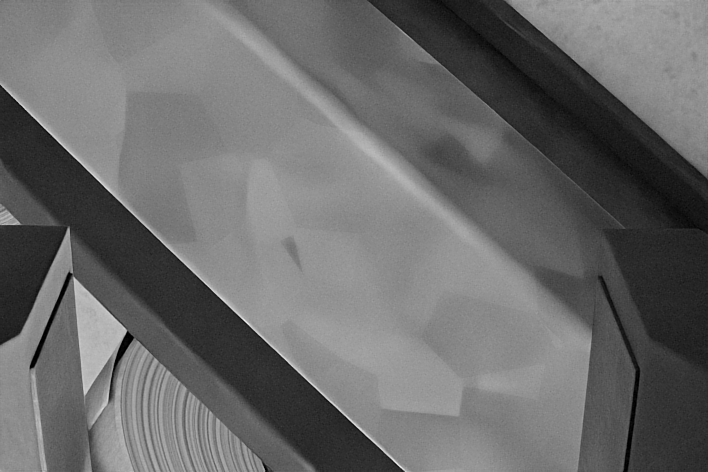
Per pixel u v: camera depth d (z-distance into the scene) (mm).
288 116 148
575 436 144
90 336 733
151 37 153
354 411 156
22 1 160
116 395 340
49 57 161
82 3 156
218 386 311
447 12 559
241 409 310
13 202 323
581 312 143
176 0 150
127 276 319
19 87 164
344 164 147
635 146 547
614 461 106
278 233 153
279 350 158
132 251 327
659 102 557
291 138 149
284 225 153
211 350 317
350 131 146
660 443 97
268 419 310
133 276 320
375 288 150
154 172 158
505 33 558
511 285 142
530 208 154
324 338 155
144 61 155
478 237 143
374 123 147
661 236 113
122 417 335
